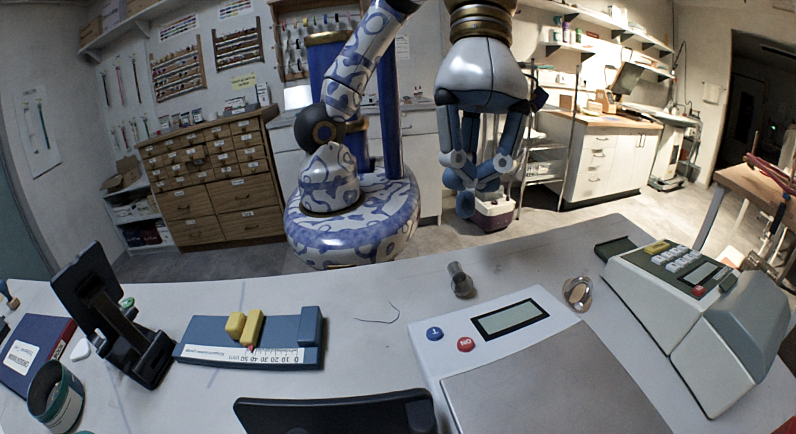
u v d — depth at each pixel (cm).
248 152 154.9
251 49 159.6
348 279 29.1
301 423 11.4
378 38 46.0
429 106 156.6
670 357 13.1
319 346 20.6
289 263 170.4
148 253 179.3
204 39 146.5
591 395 11.3
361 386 17.8
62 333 13.9
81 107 116.5
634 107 181.2
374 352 20.7
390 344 21.3
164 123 152.4
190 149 140.5
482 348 17.4
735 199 176.4
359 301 26.1
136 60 133.8
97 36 97.4
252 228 175.0
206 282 28.4
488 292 25.8
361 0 147.9
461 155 21.7
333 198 54.4
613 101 195.2
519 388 13.2
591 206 206.4
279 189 173.5
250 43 155.1
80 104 114.7
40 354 9.4
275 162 156.8
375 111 152.9
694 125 198.6
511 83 18.4
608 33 189.3
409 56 183.1
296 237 51.3
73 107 106.9
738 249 108.0
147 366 14.6
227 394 16.0
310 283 28.7
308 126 48.7
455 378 14.7
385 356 20.3
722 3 93.5
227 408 14.8
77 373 11.7
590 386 11.9
